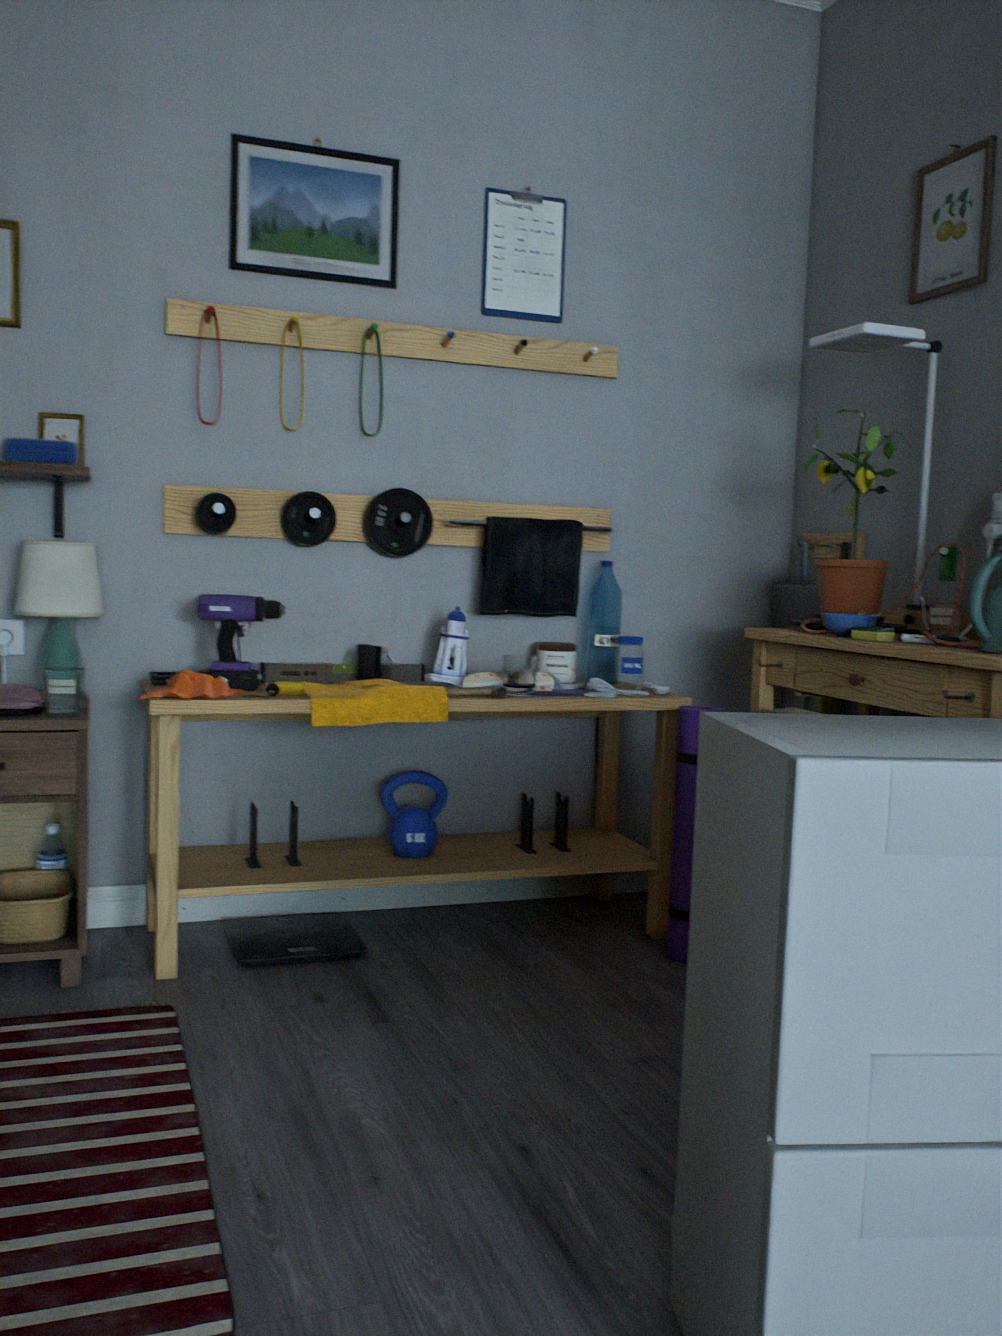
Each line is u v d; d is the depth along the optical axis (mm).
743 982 1239
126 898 2921
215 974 2611
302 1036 2290
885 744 1209
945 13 2871
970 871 1126
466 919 3082
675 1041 2331
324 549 3021
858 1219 1140
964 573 2799
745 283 3358
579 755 3319
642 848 3100
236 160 2846
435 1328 1430
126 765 2904
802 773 1094
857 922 1112
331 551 3027
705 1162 1362
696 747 2751
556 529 3118
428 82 2999
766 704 2905
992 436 2715
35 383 2754
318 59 2903
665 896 2975
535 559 3107
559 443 3211
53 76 2707
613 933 3009
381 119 2968
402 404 3054
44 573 2629
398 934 2938
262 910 3038
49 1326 1399
